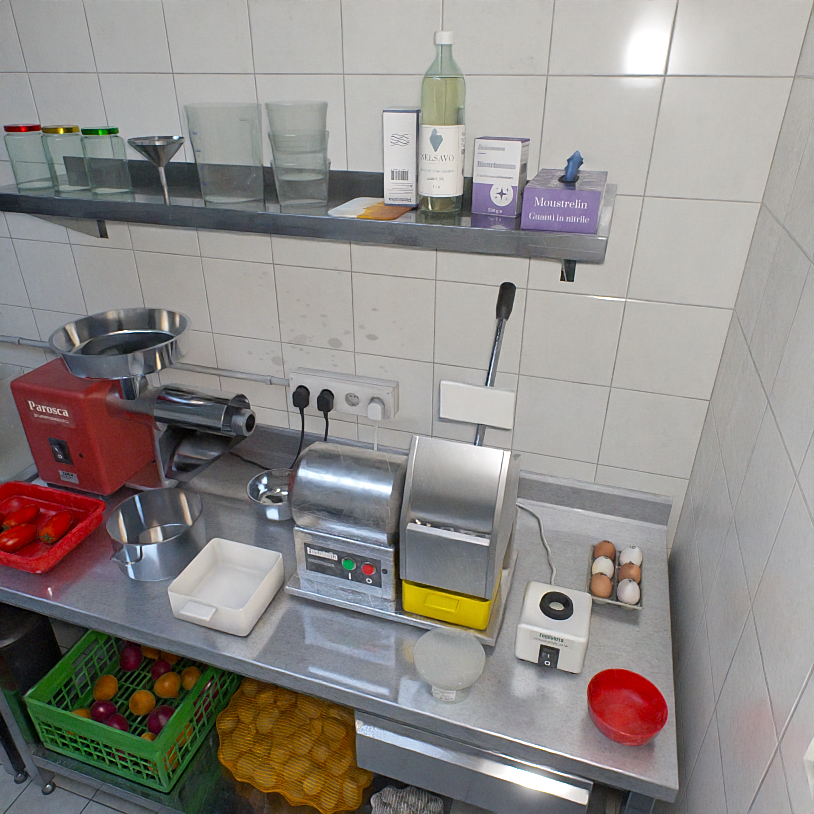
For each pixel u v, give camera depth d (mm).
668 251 1221
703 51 1063
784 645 685
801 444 731
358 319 1503
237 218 1186
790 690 649
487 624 1170
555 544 1425
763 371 946
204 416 1396
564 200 1005
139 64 1388
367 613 1227
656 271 1244
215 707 1826
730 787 792
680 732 1117
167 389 1448
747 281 1151
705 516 1193
